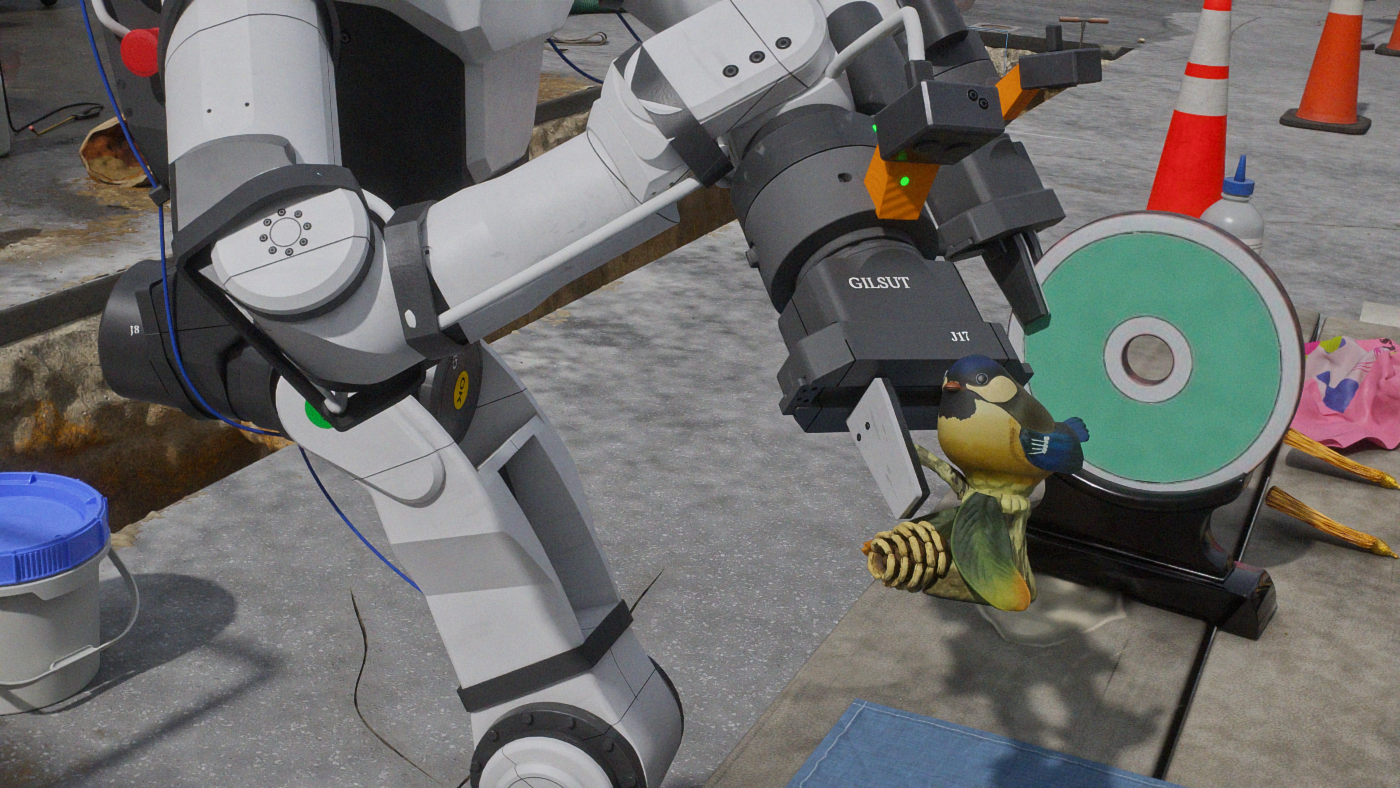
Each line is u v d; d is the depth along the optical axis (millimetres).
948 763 971
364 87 1103
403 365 859
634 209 839
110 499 4513
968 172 1152
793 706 1023
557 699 1296
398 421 1214
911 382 768
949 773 961
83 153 5444
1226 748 1006
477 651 1300
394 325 832
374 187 1139
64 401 4308
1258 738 1020
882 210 783
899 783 948
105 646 2493
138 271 1306
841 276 774
